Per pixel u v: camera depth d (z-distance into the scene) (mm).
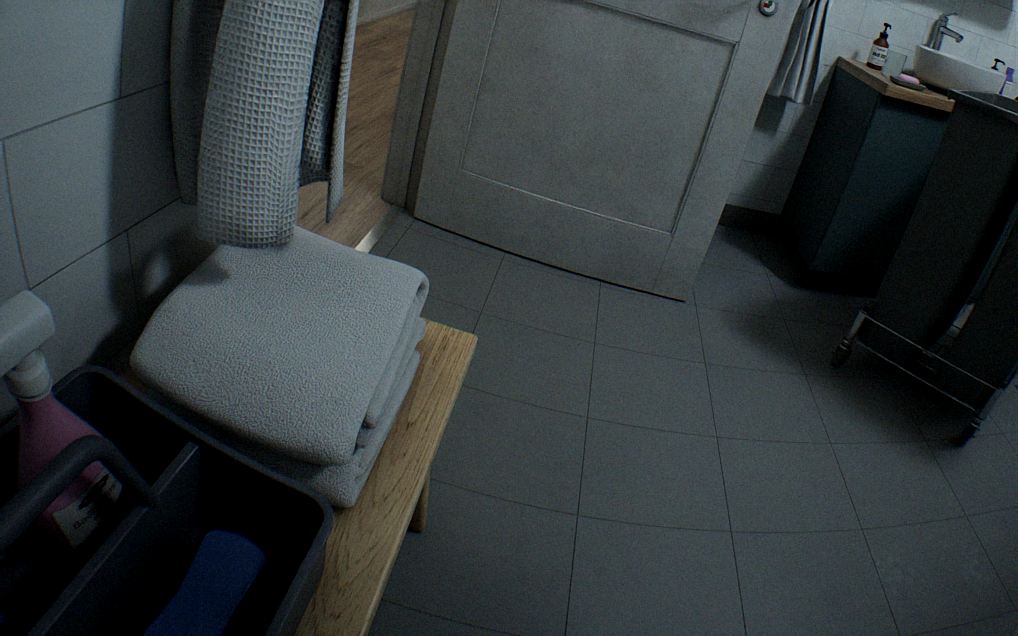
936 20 2236
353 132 2209
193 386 329
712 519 810
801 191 2196
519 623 505
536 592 576
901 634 486
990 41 2237
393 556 316
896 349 1300
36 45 290
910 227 1371
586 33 1648
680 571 666
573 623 523
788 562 694
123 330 401
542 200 1691
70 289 326
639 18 1631
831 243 1841
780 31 1591
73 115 341
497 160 1701
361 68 2998
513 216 1704
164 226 490
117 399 282
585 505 808
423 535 638
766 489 908
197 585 179
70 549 145
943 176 1322
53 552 147
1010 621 456
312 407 362
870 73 1929
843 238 1839
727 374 1337
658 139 1652
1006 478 885
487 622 493
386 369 474
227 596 183
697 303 1689
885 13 2240
